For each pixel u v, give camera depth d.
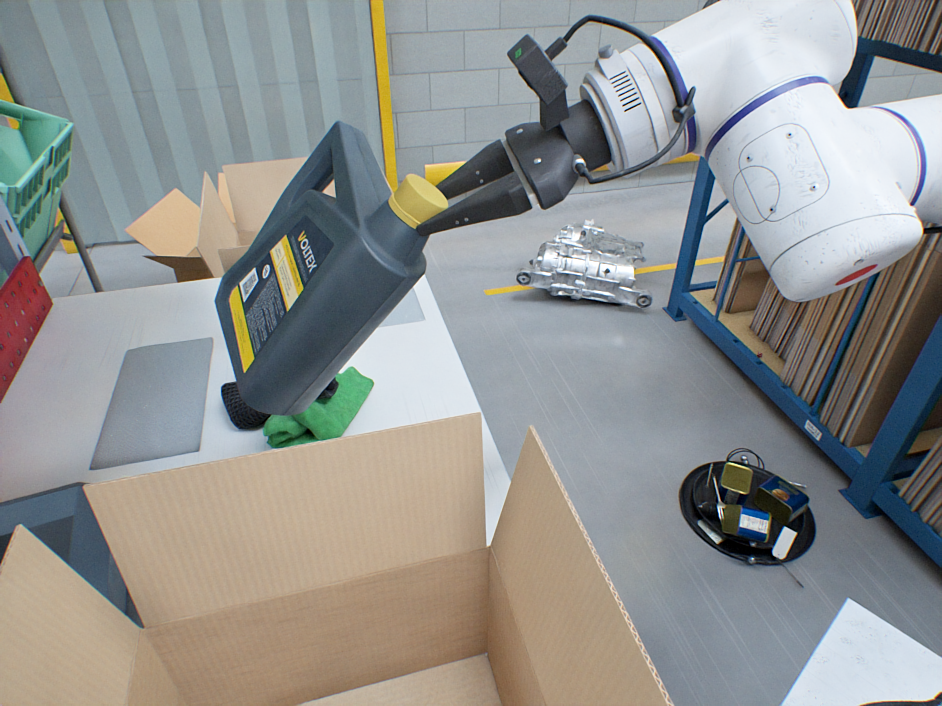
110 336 1.171
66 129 1.917
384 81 3.293
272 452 0.457
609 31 3.513
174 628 0.510
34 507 0.629
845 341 1.931
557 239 3.093
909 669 0.820
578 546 0.406
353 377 1.030
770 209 0.448
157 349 1.137
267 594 0.519
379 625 0.588
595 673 0.384
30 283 1.176
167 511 0.457
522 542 0.493
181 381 1.062
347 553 0.522
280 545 0.499
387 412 0.999
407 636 0.612
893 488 1.856
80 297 1.284
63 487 0.651
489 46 3.386
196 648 0.533
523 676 0.507
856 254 0.415
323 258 0.563
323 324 0.570
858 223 0.414
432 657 0.649
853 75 2.402
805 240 0.432
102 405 1.011
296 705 0.630
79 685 0.410
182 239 2.736
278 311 0.606
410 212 0.528
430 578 0.567
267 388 0.616
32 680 0.373
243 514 0.476
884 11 1.432
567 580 0.420
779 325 2.367
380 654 0.618
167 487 0.447
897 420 1.775
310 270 0.576
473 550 0.560
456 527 0.541
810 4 0.455
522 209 0.498
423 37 3.271
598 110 0.490
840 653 0.837
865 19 1.489
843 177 0.423
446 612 0.606
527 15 3.347
